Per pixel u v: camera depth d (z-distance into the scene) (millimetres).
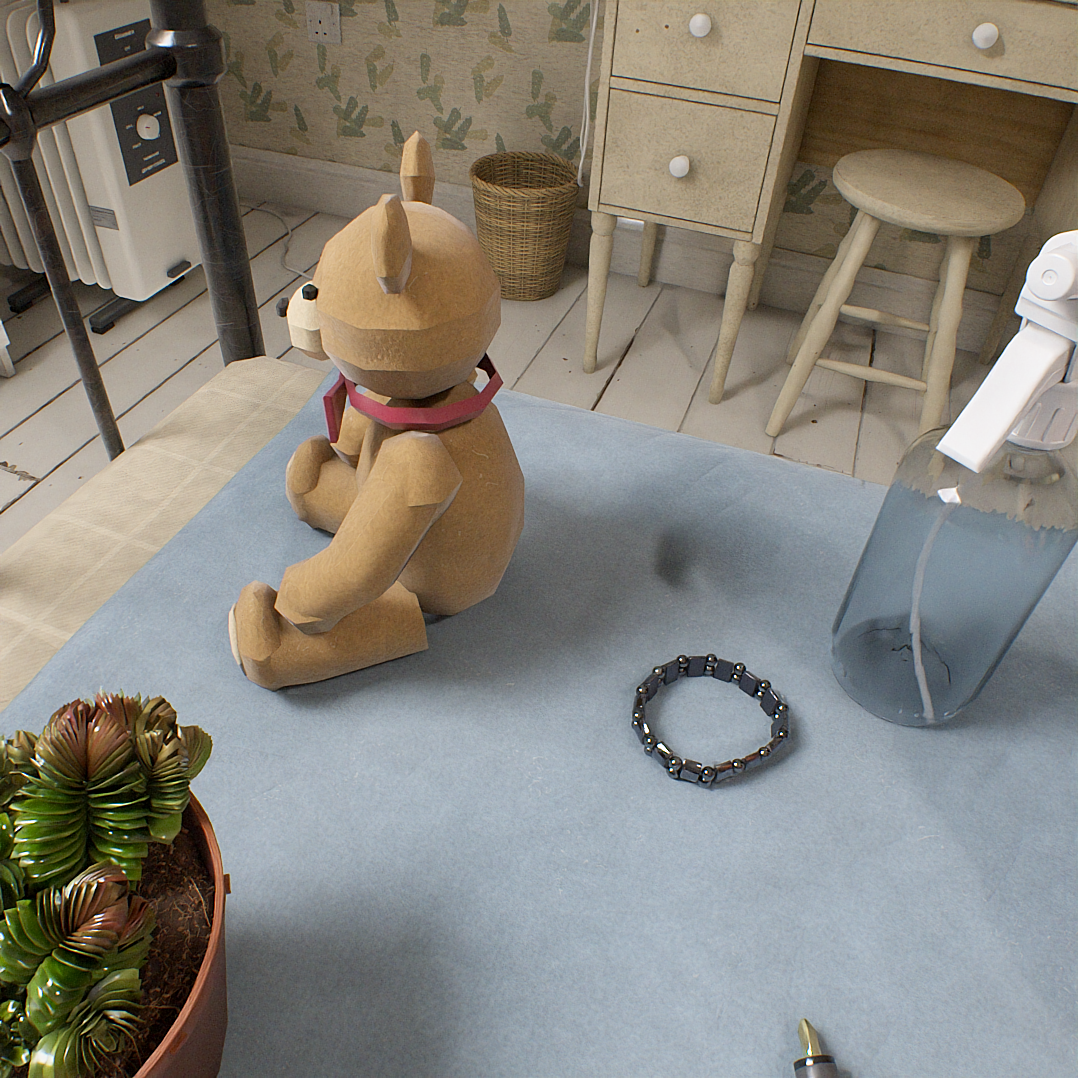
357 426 430
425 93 1935
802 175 1766
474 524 362
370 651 381
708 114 1309
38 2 402
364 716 384
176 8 474
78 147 1478
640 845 345
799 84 1283
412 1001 297
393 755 370
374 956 308
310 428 535
